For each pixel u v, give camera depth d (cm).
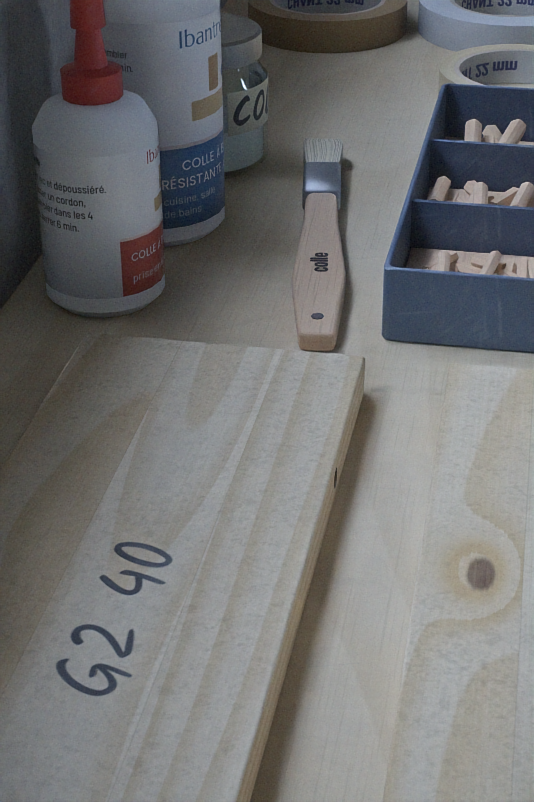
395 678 48.7
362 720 47.0
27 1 75.8
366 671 49.0
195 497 54.4
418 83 98.3
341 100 95.6
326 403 60.0
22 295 72.4
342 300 70.1
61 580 50.3
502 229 73.2
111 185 66.7
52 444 57.5
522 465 56.1
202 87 73.4
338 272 71.9
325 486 55.0
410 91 97.0
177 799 41.8
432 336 67.6
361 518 56.4
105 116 66.0
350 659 49.5
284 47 104.5
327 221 76.8
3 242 75.4
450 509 53.7
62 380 61.7
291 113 93.7
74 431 58.3
